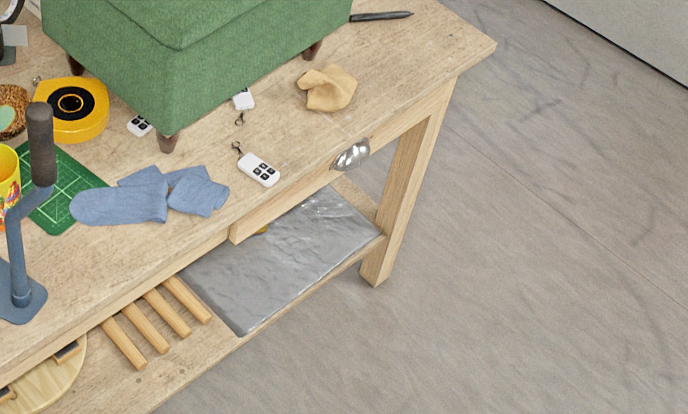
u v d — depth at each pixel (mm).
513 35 3133
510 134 2836
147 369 2046
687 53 2934
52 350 1559
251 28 1553
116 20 1510
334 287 2452
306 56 1832
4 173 1543
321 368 2296
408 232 2579
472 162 2756
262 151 1683
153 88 1522
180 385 2024
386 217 2285
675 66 2984
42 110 1122
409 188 2187
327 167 1787
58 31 1677
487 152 2784
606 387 2295
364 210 2358
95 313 1580
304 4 1628
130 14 1463
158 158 1663
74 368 2018
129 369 2044
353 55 1859
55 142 1677
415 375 2295
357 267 2496
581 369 2324
